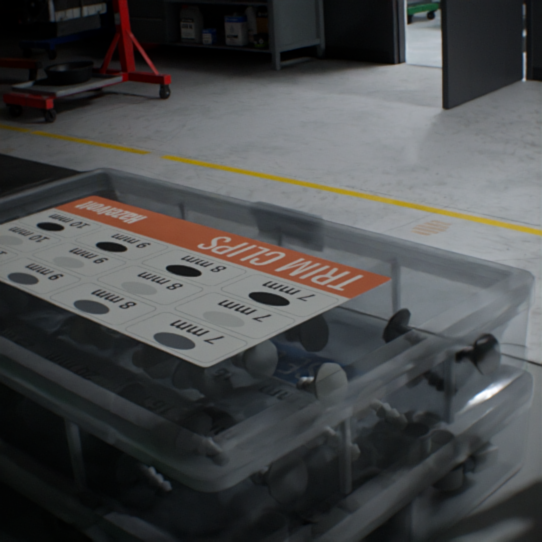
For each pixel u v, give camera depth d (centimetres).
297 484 33.6
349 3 759.9
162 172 502.2
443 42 584.8
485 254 373.0
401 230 402.6
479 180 461.1
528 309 324.7
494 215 413.9
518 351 297.1
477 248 379.3
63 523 39.2
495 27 630.1
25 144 579.2
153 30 828.7
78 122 624.3
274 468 33.2
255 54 826.4
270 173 489.2
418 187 455.4
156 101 668.7
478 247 380.2
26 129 616.7
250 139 554.8
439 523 39.8
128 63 684.9
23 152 561.3
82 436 36.2
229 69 766.3
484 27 617.8
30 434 45.0
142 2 827.2
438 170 479.4
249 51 843.0
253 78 725.2
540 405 48.2
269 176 484.2
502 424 46.8
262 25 774.5
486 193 442.3
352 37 768.6
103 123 616.4
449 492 41.9
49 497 40.5
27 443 44.3
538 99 618.7
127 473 34.8
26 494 43.3
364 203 437.5
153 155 534.8
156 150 544.3
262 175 486.5
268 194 457.2
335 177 476.8
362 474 40.9
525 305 327.8
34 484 43.0
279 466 33.3
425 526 39.7
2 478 44.6
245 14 788.1
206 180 484.1
